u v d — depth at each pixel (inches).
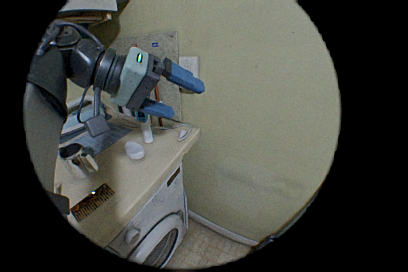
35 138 3.40
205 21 16.93
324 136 14.54
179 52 20.77
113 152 19.93
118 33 25.85
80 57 6.13
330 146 14.36
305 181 17.96
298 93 14.68
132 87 7.91
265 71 15.75
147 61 7.74
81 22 19.37
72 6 13.98
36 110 3.63
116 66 7.14
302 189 18.66
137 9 21.32
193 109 23.84
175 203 24.85
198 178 31.28
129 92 8.25
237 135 21.36
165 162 17.98
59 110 4.94
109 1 17.95
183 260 30.82
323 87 12.91
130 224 14.39
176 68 8.28
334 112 12.95
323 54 11.66
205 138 25.13
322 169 15.85
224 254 31.43
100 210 12.28
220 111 21.23
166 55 21.52
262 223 26.48
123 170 16.94
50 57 4.64
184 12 17.78
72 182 15.04
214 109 21.64
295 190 19.43
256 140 19.97
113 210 12.37
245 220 28.98
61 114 5.13
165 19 19.63
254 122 19.06
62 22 5.42
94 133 6.26
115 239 12.63
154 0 19.15
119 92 8.20
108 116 29.96
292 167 18.42
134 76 7.23
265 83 16.30
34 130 3.41
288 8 11.78
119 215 11.96
